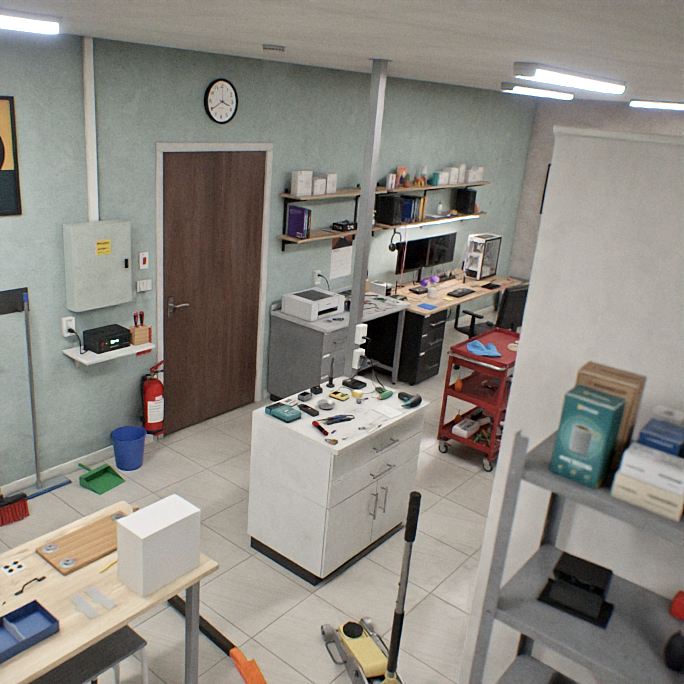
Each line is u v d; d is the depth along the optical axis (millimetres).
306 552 3745
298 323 5565
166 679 3106
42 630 2253
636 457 1482
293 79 5252
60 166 4010
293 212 5482
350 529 3800
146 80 4290
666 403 1783
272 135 5242
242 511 4386
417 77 5874
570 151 1800
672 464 1459
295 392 5770
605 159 1749
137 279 4644
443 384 6654
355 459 3636
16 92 3707
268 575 3827
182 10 2100
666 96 5451
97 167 4193
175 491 4541
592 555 2004
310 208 5807
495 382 5427
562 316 1908
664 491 1455
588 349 1882
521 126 8393
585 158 1780
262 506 3898
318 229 5962
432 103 6782
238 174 5087
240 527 4225
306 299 5591
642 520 1461
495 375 4909
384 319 6564
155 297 4803
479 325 6960
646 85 4101
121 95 4186
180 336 5080
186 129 4620
